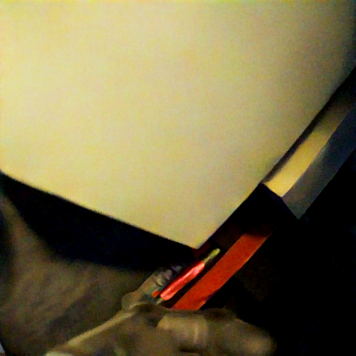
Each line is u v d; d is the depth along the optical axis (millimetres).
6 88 65
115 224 208
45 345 261
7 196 139
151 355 71
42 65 67
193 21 86
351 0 130
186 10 81
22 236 161
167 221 150
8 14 55
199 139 124
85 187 102
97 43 73
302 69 141
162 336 83
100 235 206
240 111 130
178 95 102
